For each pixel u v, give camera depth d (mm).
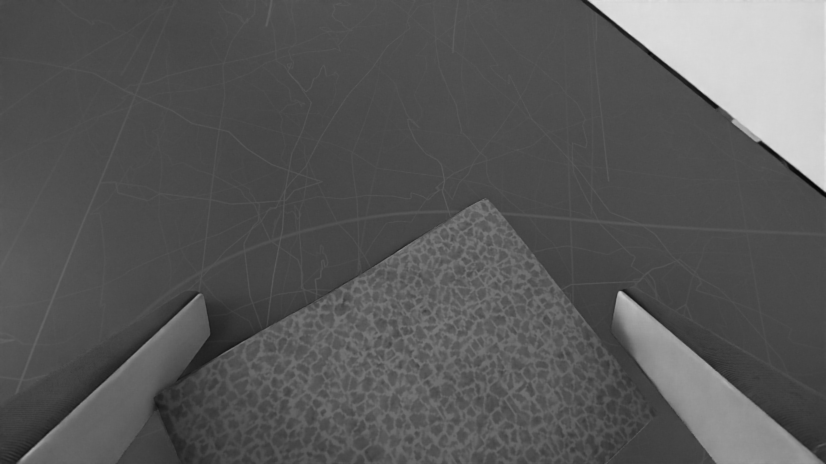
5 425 54
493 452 75
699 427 69
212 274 106
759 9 123
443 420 77
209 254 108
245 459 71
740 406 60
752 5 123
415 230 117
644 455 100
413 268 87
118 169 114
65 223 107
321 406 75
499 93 139
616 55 152
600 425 79
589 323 111
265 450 72
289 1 145
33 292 100
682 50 146
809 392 60
